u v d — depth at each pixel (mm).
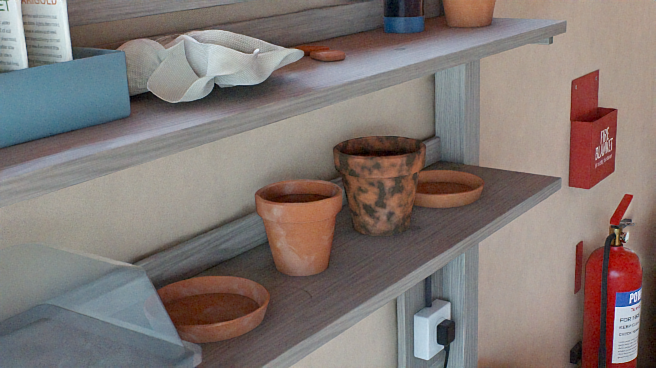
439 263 1173
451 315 1695
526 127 1998
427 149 1578
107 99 786
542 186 1446
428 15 1520
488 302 1956
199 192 1166
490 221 1291
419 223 1295
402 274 1111
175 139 752
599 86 2354
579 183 2237
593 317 2334
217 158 1186
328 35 1296
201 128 776
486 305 1950
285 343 941
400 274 1112
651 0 2626
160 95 846
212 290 1064
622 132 2563
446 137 1605
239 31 1140
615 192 2583
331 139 1392
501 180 1488
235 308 1017
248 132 1230
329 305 1030
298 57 941
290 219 1077
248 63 843
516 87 1927
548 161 2131
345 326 1007
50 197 975
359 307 1026
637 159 2717
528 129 2009
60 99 747
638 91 2636
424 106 1614
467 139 1593
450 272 1672
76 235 1011
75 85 757
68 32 755
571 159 2233
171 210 1129
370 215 1237
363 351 1554
